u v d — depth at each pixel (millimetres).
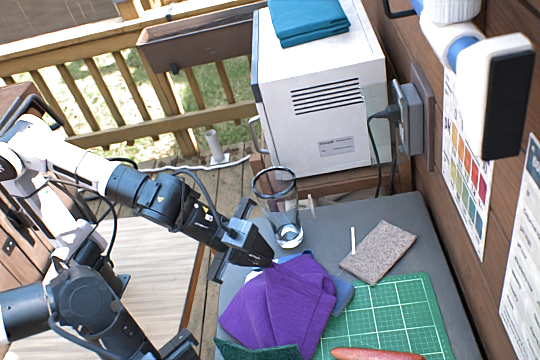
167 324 926
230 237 705
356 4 1218
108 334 555
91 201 2825
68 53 2435
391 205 1055
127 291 1012
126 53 5516
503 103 347
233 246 715
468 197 721
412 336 815
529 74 331
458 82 401
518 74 331
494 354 736
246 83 4300
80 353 919
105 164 725
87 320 540
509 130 363
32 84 1993
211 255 2290
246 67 4506
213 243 759
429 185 1016
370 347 817
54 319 515
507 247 593
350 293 881
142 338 585
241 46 2196
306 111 1073
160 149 3736
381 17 1264
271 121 1089
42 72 5671
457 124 711
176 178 715
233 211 2488
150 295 990
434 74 806
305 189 1187
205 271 2223
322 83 1026
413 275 905
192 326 2011
